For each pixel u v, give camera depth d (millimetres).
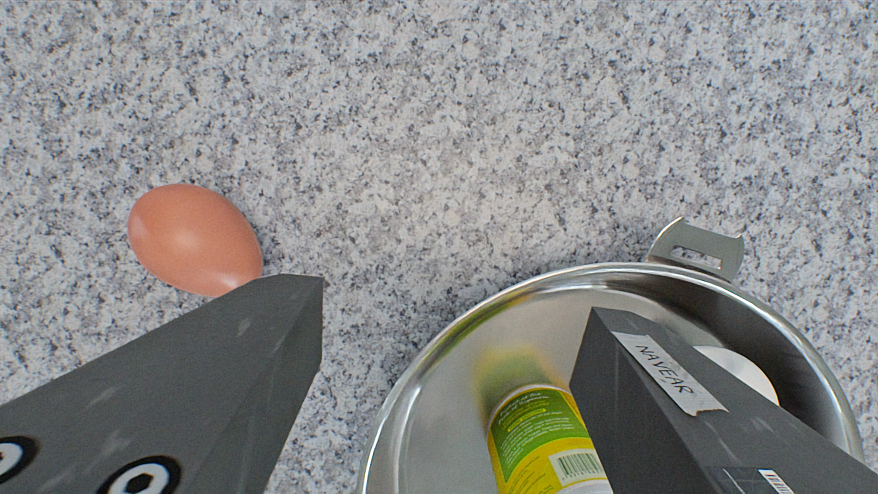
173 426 55
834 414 240
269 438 74
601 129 274
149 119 268
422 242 279
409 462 285
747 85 274
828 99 276
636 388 78
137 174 271
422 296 282
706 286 229
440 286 281
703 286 229
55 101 266
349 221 276
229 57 265
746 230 282
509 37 268
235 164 271
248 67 266
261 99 268
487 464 286
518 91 271
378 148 272
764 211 282
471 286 282
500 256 281
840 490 59
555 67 270
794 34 272
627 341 88
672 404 71
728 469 59
